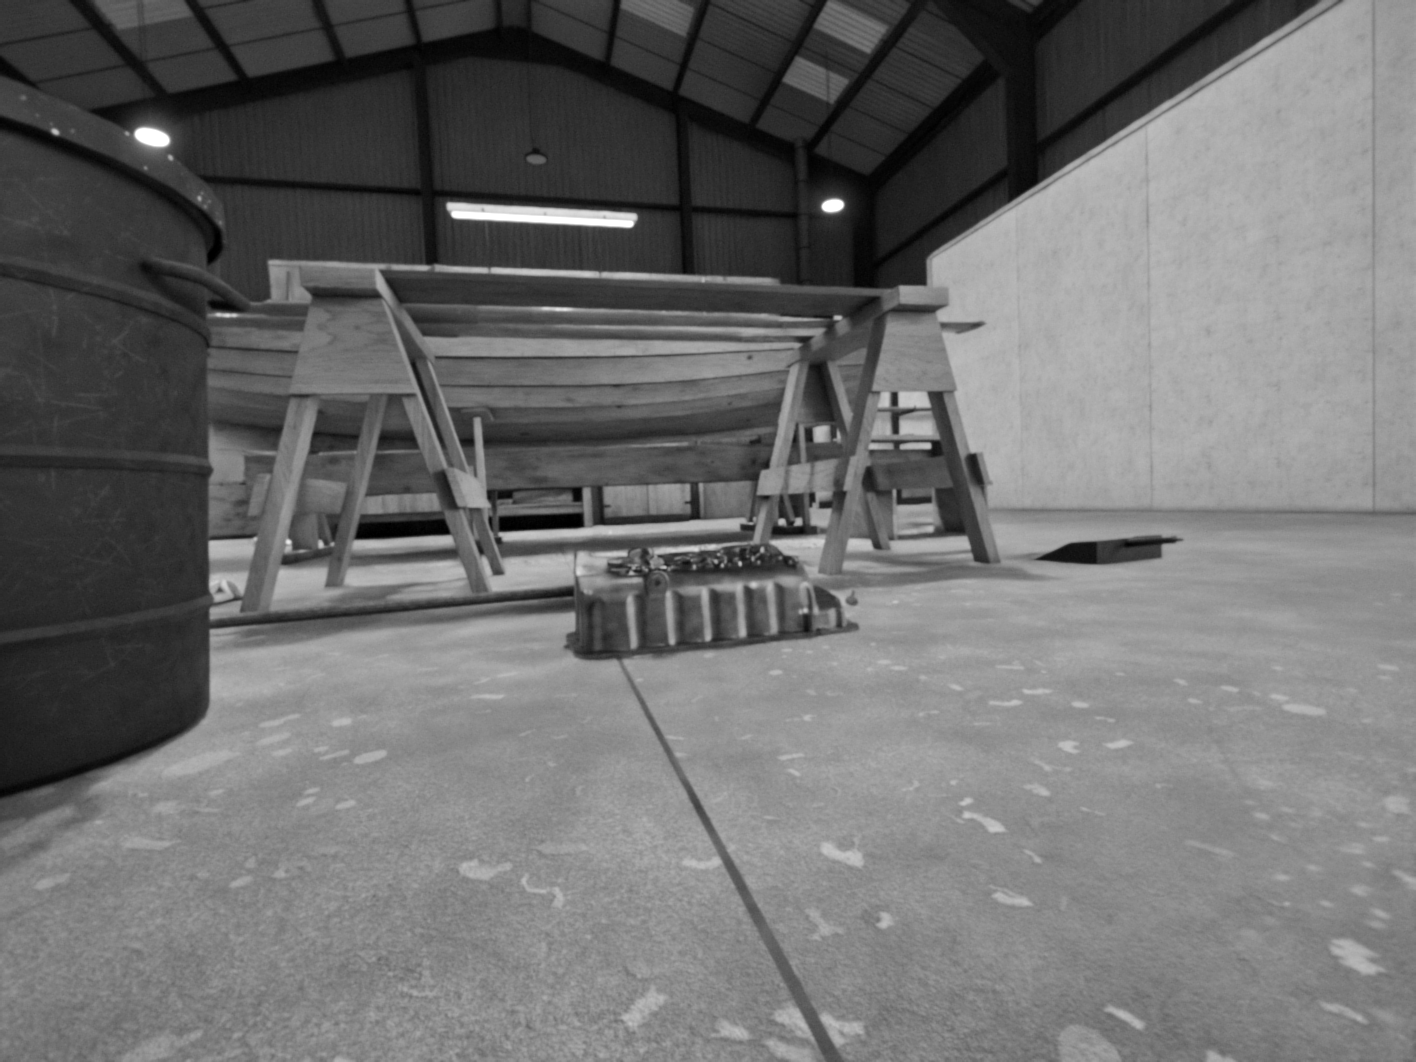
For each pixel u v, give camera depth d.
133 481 0.597
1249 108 3.683
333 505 1.887
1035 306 5.311
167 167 0.606
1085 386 4.874
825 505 9.631
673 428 3.646
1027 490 5.508
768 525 2.298
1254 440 3.751
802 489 1.962
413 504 5.550
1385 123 3.110
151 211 0.610
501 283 1.522
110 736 0.581
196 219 0.682
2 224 0.508
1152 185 4.272
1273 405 3.646
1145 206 4.328
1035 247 5.277
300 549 3.332
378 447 3.437
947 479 1.949
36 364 0.527
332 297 1.413
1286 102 3.505
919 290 1.677
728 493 6.915
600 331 2.063
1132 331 4.471
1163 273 4.231
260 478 1.388
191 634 0.670
